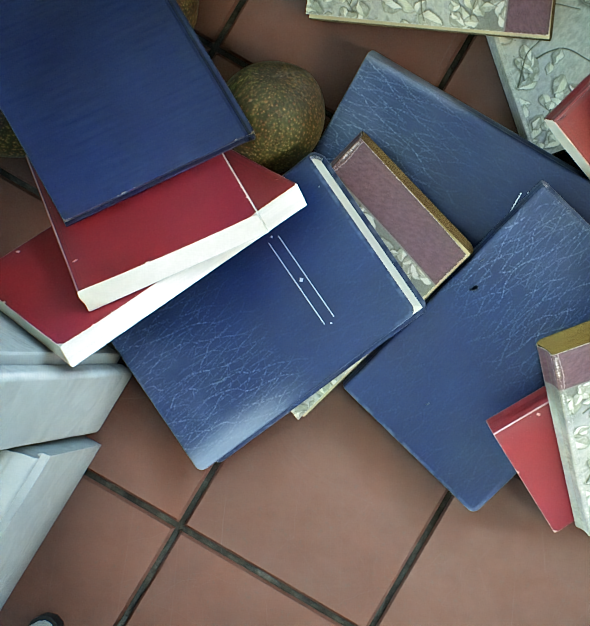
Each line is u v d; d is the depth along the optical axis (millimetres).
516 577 1024
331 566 1024
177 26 948
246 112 952
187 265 877
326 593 1024
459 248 956
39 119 916
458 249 957
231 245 882
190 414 990
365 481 1026
